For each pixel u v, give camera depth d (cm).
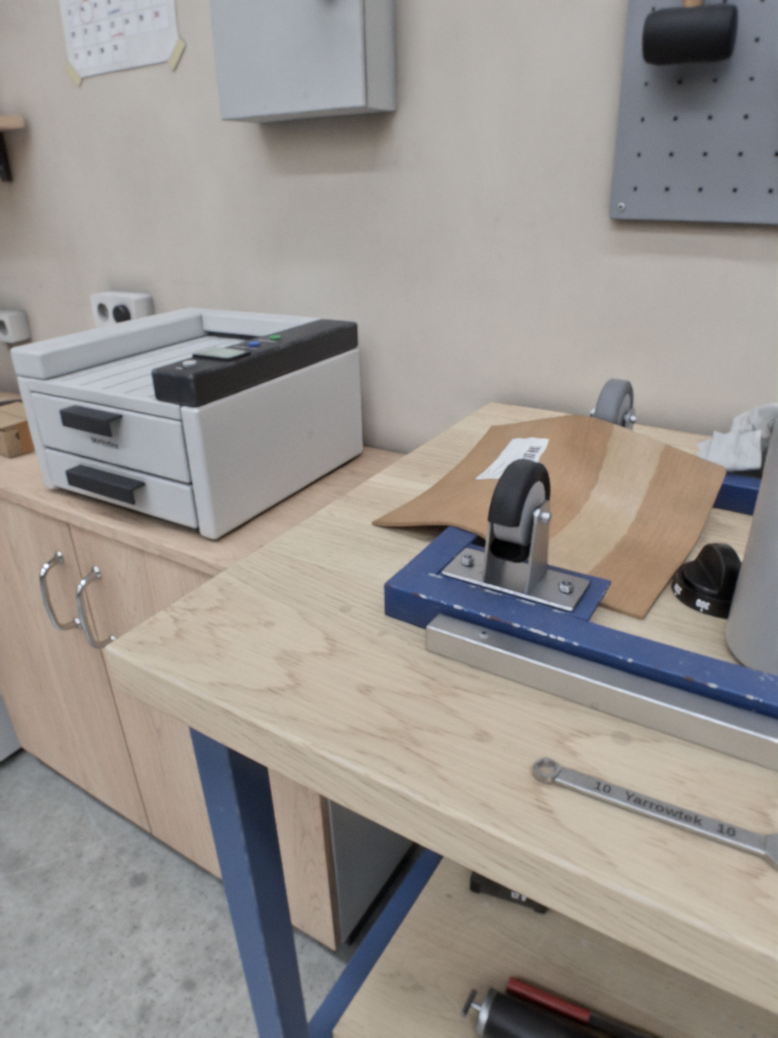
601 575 57.4
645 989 90.1
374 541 64.4
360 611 54.1
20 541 112.7
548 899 35.2
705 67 73.0
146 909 124.9
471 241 97.2
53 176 137.8
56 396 95.1
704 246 81.9
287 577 58.9
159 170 122.3
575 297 92.6
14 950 117.4
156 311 137.1
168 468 87.5
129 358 105.6
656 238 84.4
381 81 90.7
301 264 114.1
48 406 96.1
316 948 118.1
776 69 69.7
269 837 63.0
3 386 179.7
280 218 112.7
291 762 43.0
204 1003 109.6
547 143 86.6
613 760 39.6
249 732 44.2
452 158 93.8
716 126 74.8
